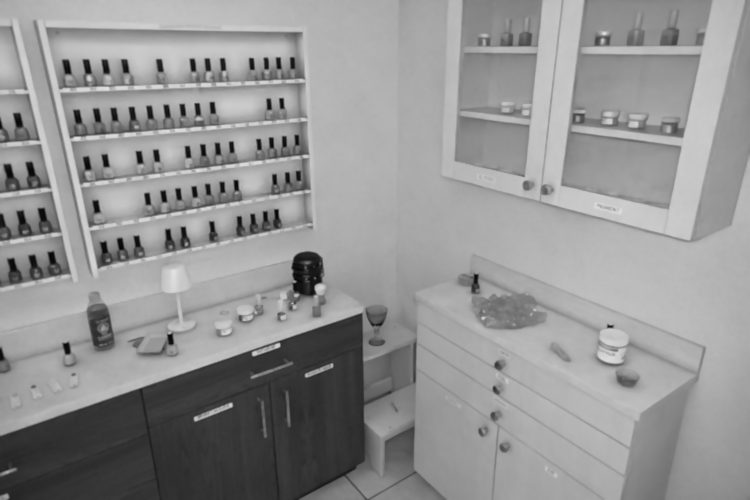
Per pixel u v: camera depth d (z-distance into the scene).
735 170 1.293
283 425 2.001
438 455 2.113
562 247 1.794
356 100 2.189
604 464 1.484
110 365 1.684
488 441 1.852
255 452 1.960
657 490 1.616
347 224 2.340
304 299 2.103
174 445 1.755
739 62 1.146
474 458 1.935
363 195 2.346
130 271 1.855
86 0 1.569
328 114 2.131
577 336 1.697
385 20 2.163
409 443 2.563
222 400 1.814
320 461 2.168
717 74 1.149
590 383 1.466
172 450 1.756
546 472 1.664
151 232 1.846
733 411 1.473
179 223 1.893
